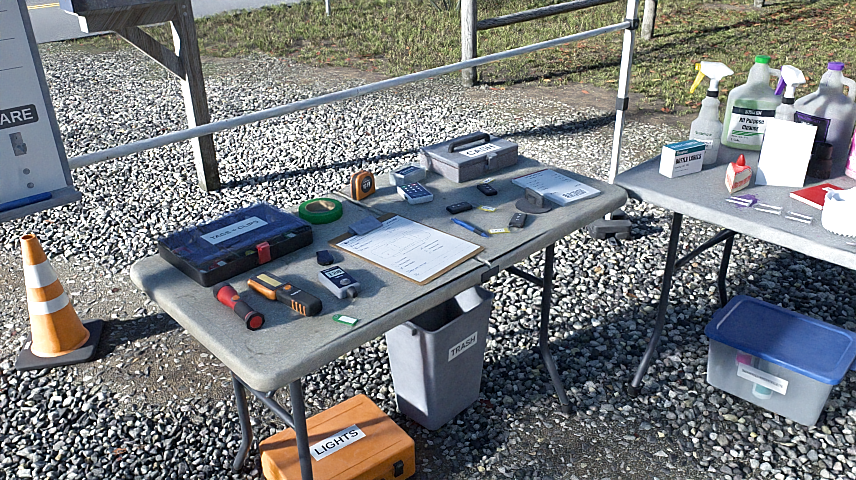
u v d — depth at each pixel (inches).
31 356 98.66
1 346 102.73
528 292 114.19
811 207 72.34
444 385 82.49
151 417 88.86
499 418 87.59
